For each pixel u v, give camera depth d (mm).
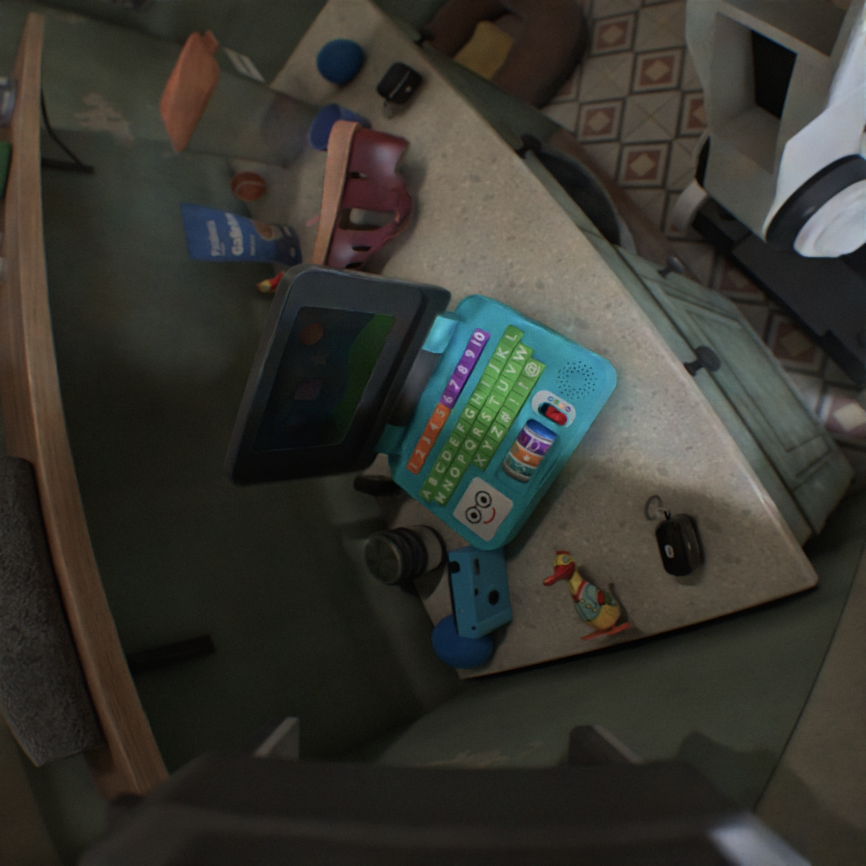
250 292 885
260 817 69
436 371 609
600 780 85
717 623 503
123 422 622
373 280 481
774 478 538
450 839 68
